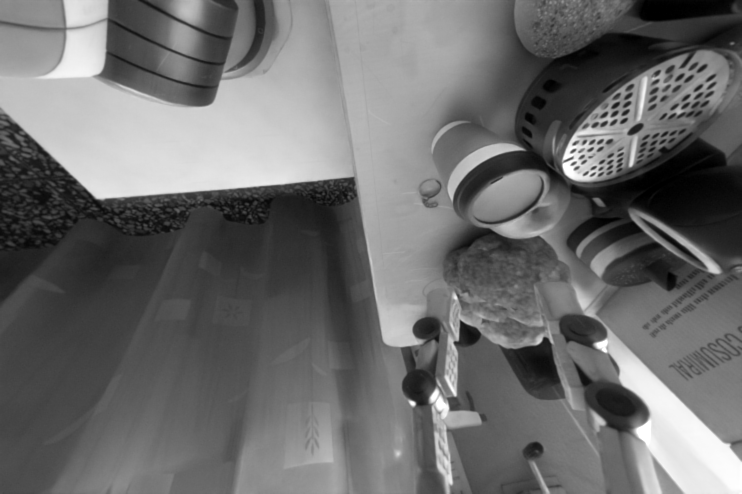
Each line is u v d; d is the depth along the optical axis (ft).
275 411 1.917
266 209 3.877
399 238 1.244
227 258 3.321
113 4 0.485
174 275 2.814
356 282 2.959
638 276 1.305
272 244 3.071
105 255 3.430
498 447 2.350
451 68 0.808
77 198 3.417
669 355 1.710
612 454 0.279
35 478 2.136
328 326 2.553
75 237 3.317
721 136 1.149
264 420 1.897
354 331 2.602
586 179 0.872
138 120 1.303
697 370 1.605
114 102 1.251
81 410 2.382
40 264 3.040
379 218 1.142
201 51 0.565
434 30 0.745
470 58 0.801
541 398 1.504
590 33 0.723
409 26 0.731
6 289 3.261
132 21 0.500
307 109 1.362
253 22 0.827
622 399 0.301
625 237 1.240
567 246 1.479
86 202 3.462
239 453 1.871
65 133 1.308
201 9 0.523
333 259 3.221
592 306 2.029
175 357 2.317
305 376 2.087
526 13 0.706
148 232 3.854
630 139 0.795
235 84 1.257
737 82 0.728
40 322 2.736
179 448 2.067
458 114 0.899
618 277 1.288
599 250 1.292
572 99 0.751
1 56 0.384
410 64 0.784
